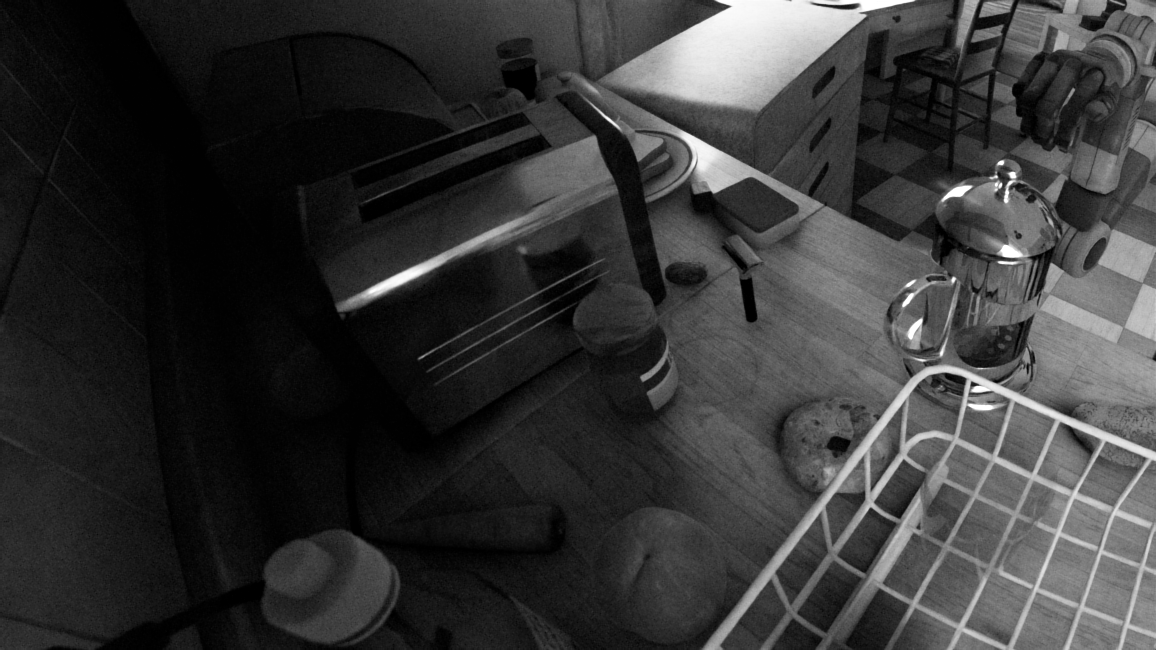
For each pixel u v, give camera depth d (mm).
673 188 583
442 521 218
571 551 261
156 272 185
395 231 221
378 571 85
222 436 167
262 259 296
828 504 360
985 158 2794
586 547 268
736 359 441
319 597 68
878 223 2142
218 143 201
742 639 262
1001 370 467
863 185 2338
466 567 219
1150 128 821
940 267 415
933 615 297
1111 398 514
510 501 267
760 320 485
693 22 1931
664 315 455
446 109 473
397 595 89
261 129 228
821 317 510
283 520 175
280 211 184
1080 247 748
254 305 261
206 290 235
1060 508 405
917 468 388
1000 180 400
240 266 278
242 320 247
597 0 843
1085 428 351
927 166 2596
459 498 250
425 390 248
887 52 3247
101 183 164
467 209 263
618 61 976
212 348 205
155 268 187
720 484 344
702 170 654
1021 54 4454
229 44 308
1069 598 343
